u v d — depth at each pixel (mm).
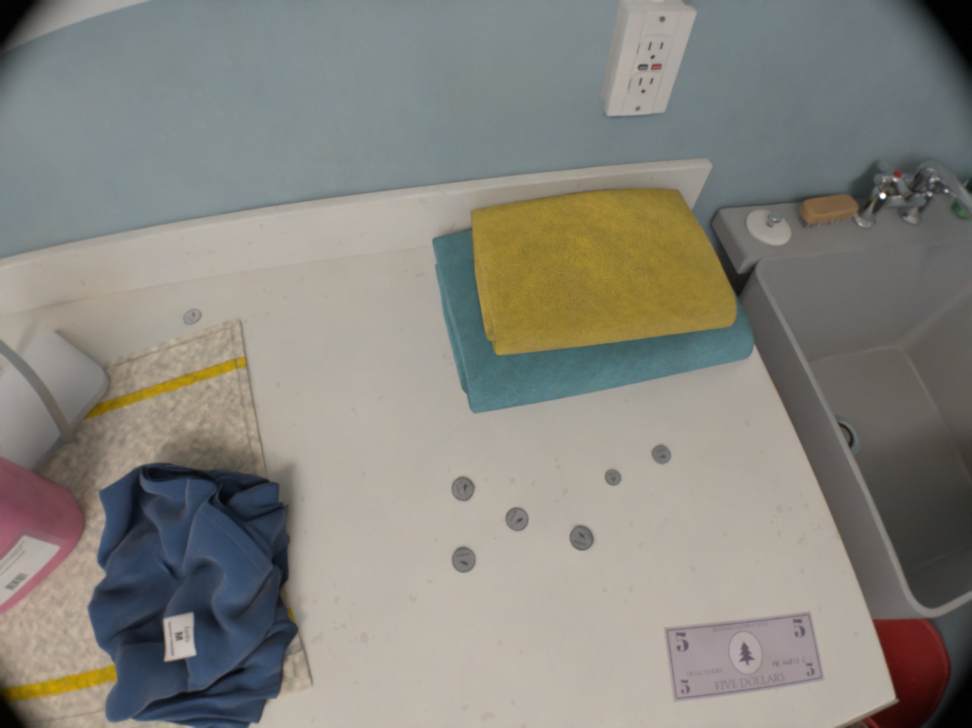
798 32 499
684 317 494
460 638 455
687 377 587
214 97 467
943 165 600
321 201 597
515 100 535
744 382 584
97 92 430
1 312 621
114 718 353
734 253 702
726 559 488
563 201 558
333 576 480
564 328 488
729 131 615
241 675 414
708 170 641
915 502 834
